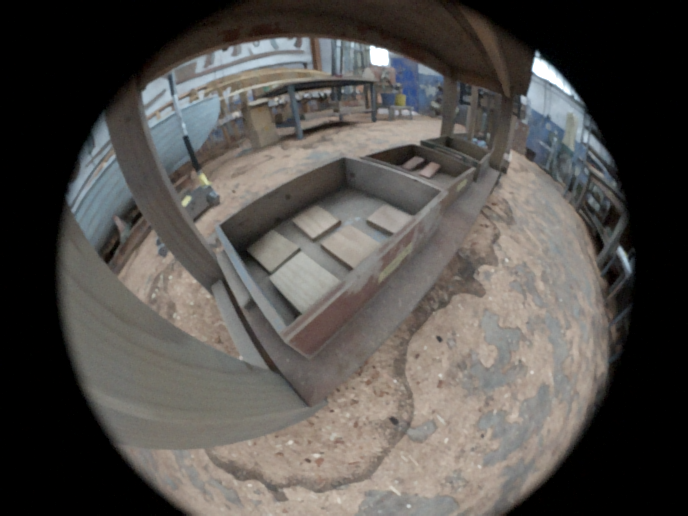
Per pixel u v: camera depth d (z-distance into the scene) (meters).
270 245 0.364
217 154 2.415
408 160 0.629
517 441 0.159
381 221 0.380
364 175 0.440
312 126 2.325
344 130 1.849
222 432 0.063
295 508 0.140
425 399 0.336
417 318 0.464
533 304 0.417
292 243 0.361
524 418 0.202
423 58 0.305
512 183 1.000
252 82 1.947
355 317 0.285
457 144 0.723
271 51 2.565
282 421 0.149
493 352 0.367
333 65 1.882
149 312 0.057
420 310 0.477
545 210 0.790
